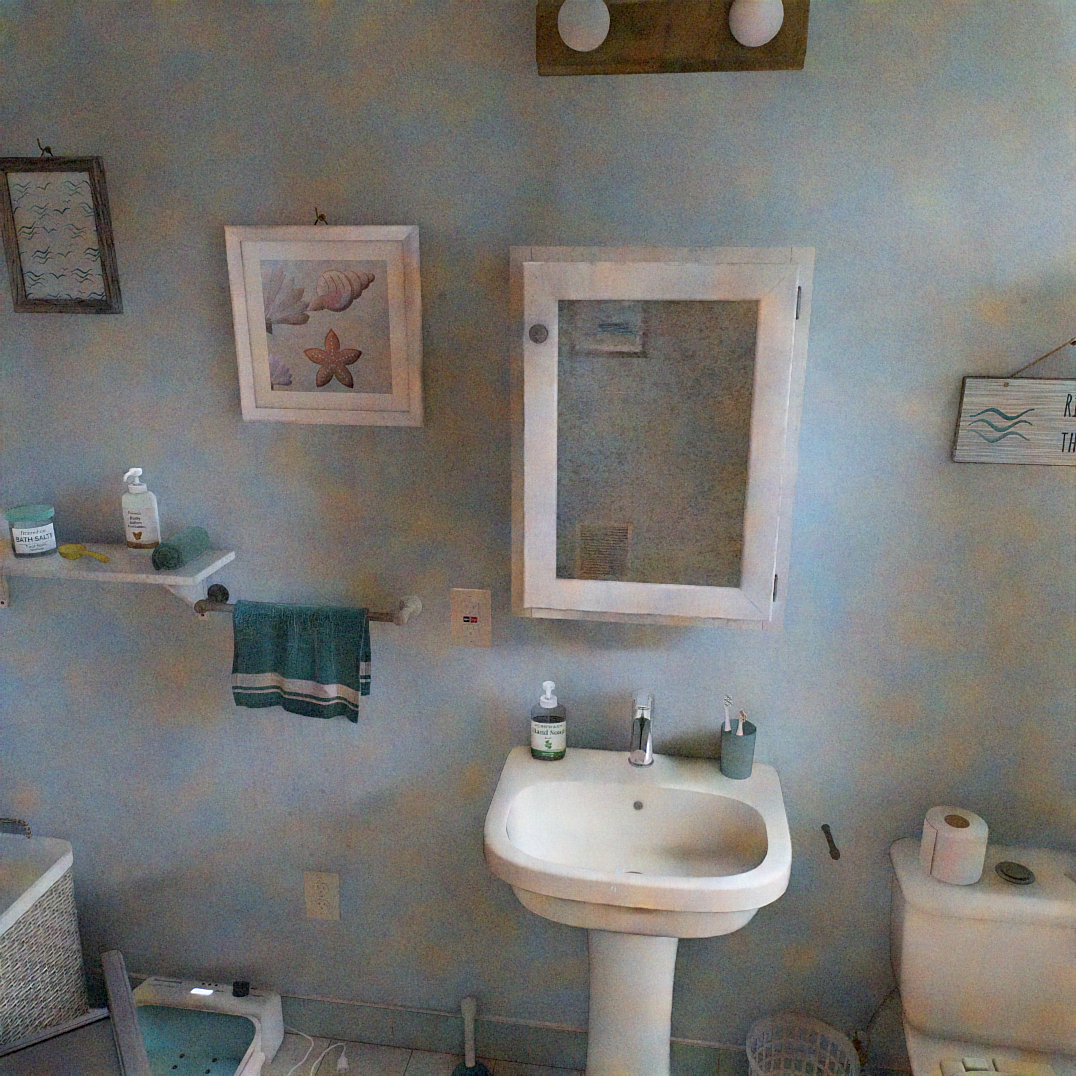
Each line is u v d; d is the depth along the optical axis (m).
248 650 1.869
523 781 1.796
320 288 1.716
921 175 1.524
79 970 2.166
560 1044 2.145
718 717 1.857
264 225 1.689
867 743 1.826
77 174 1.721
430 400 1.756
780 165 1.551
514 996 2.135
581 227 1.626
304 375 1.770
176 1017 2.143
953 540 1.687
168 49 1.642
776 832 1.640
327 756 2.021
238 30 1.616
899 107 1.500
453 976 2.144
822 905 1.946
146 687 2.039
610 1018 1.810
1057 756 1.776
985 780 1.812
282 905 2.158
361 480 1.824
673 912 1.539
